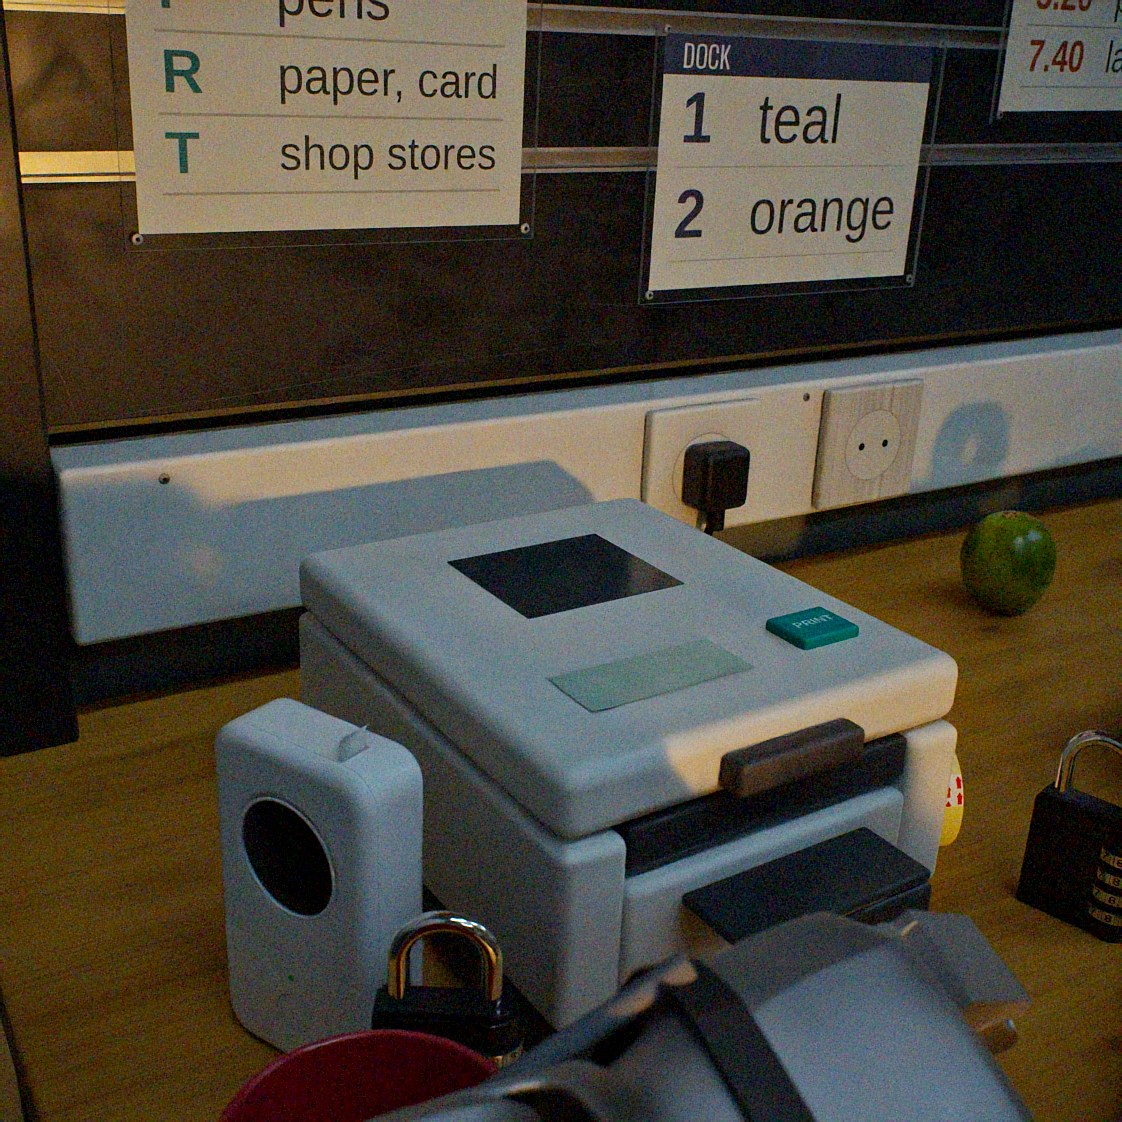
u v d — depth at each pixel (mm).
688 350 838
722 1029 253
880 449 901
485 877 490
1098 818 564
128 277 650
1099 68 939
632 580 585
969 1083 263
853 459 891
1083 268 1002
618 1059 257
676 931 478
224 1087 477
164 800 651
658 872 471
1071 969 555
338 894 442
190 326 673
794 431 869
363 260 708
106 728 715
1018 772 706
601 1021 262
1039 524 883
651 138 774
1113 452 1050
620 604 561
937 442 942
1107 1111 481
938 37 875
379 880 438
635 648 521
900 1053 263
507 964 486
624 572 593
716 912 462
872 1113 250
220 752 459
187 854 609
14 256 605
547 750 445
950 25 858
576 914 447
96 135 621
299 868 451
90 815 637
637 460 811
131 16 611
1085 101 943
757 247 838
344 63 668
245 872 470
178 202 649
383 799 430
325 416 744
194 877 593
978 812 667
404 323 733
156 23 617
